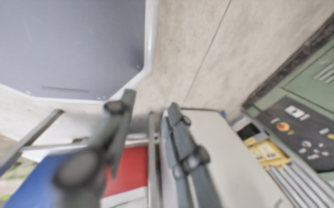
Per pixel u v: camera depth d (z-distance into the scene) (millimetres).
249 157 540
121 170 424
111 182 382
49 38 130
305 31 487
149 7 134
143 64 194
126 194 365
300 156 569
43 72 159
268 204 364
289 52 580
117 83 211
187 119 84
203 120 692
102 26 136
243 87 751
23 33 118
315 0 376
